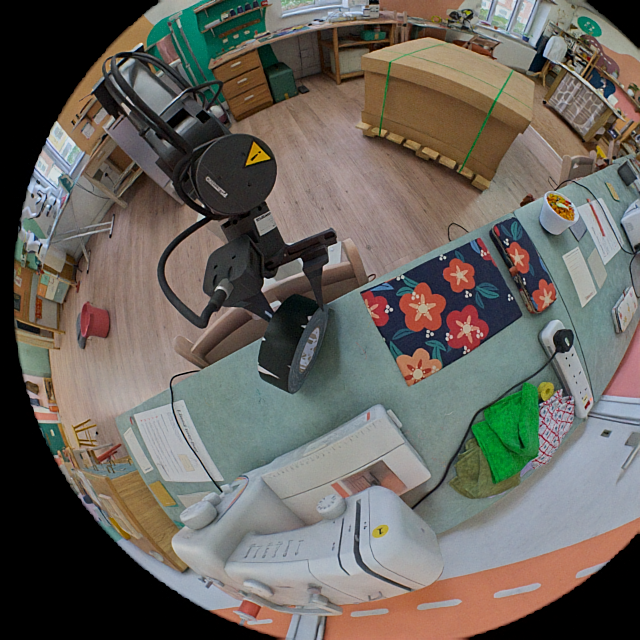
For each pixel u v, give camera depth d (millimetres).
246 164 125
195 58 689
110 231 1215
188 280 1147
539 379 369
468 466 303
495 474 258
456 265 417
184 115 115
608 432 248
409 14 1130
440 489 315
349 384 365
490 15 1082
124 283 1121
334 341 382
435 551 94
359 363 374
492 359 379
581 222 464
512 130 795
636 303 383
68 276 919
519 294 410
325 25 908
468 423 351
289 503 231
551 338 355
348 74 1596
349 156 1373
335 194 1293
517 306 400
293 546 99
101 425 729
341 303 397
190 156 107
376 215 1264
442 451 337
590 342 387
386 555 77
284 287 416
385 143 1413
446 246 428
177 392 339
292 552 89
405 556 78
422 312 395
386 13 961
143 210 1288
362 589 56
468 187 1342
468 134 995
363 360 376
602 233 464
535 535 150
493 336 389
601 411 320
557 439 306
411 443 342
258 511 175
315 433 342
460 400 361
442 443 341
